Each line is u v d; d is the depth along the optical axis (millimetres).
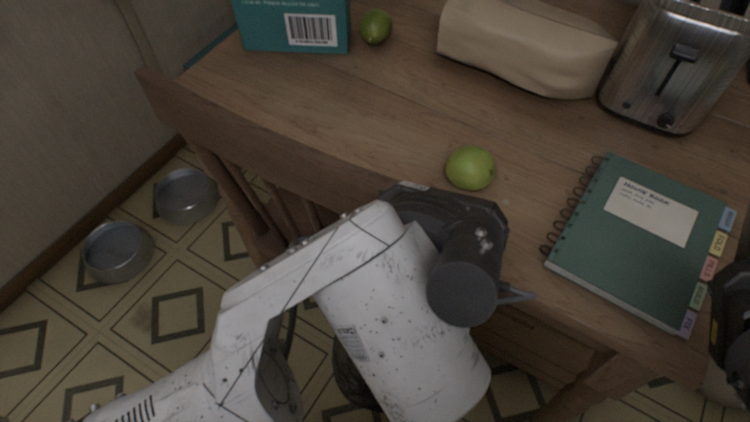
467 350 272
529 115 832
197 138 702
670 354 610
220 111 626
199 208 1580
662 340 619
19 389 1312
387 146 793
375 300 254
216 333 257
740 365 421
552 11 812
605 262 658
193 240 1561
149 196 1654
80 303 1444
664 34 693
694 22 669
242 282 275
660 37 698
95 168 1498
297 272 252
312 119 825
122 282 1481
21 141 1268
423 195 366
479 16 807
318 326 1407
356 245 252
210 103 634
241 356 256
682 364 603
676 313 619
